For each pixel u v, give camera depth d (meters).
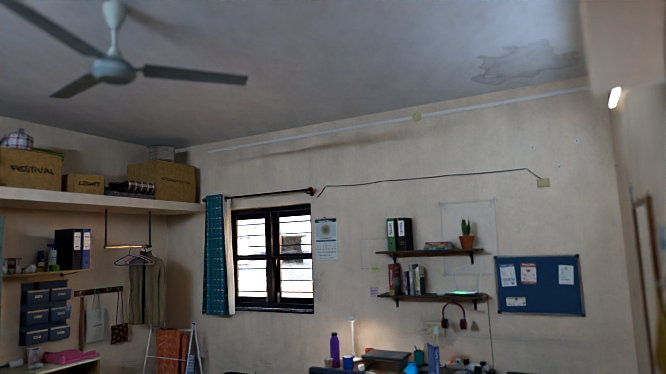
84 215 4.202
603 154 3.134
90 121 3.890
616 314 3.021
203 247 4.767
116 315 4.361
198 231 4.819
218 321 4.590
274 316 4.281
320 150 4.199
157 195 4.337
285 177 4.356
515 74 3.153
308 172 4.240
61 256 3.856
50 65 2.712
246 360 4.389
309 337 4.088
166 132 4.345
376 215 3.884
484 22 2.379
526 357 3.252
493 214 3.439
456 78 3.187
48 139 3.970
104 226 4.372
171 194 4.476
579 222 3.168
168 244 5.009
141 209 4.237
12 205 3.504
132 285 4.372
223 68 2.855
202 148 4.892
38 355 3.649
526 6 2.230
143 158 4.847
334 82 3.175
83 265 3.855
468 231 3.402
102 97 3.302
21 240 3.704
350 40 2.530
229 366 4.478
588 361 3.073
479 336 3.412
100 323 4.182
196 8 2.133
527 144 3.369
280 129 4.393
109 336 4.318
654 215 1.826
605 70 1.367
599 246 3.100
